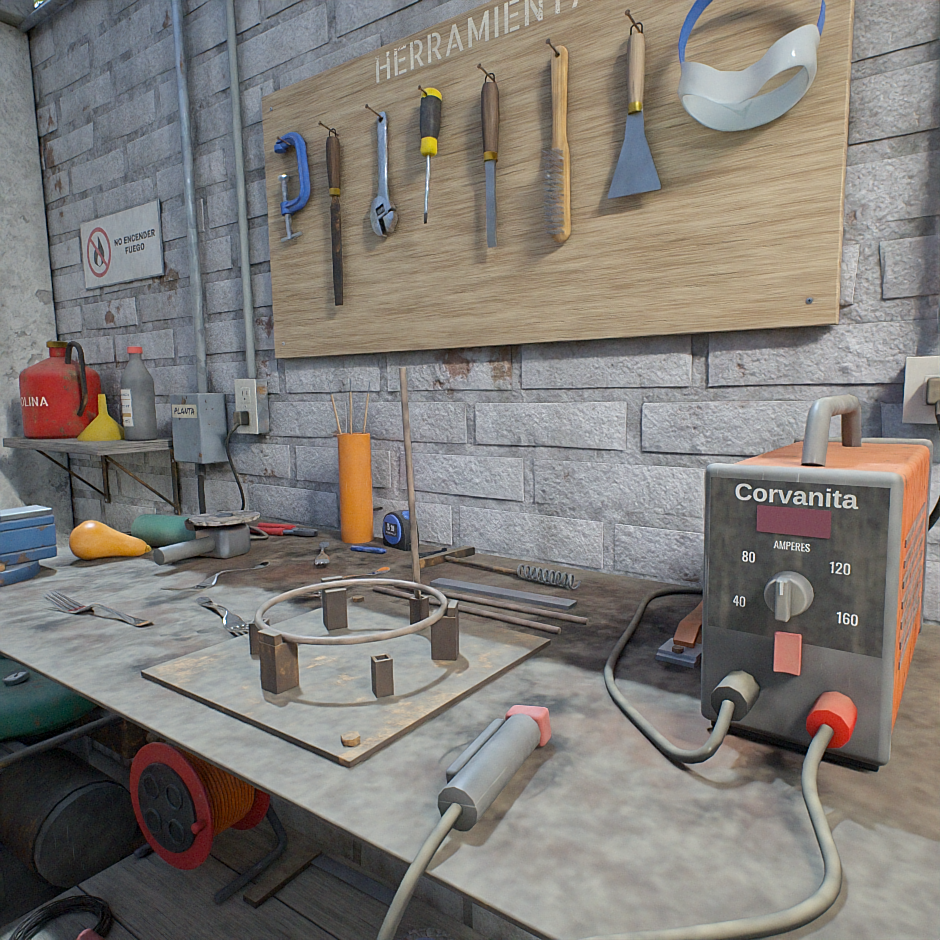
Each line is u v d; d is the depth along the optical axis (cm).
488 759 47.3
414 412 126.3
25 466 200.9
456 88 111.2
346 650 73.4
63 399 176.0
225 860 135.5
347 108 125.6
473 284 113.2
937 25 75.9
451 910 134.0
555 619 83.8
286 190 135.7
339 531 138.1
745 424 92.0
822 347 85.6
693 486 97.2
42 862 139.8
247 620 85.6
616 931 36.0
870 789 48.1
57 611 90.7
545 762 52.1
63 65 187.4
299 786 49.6
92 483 203.2
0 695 141.4
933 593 81.6
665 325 95.0
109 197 180.9
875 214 81.1
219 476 165.8
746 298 88.4
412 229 119.6
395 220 120.1
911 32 77.3
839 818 45.0
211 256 157.7
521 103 104.5
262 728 57.8
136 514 190.1
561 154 99.6
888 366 81.7
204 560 116.4
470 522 121.4
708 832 43.8
